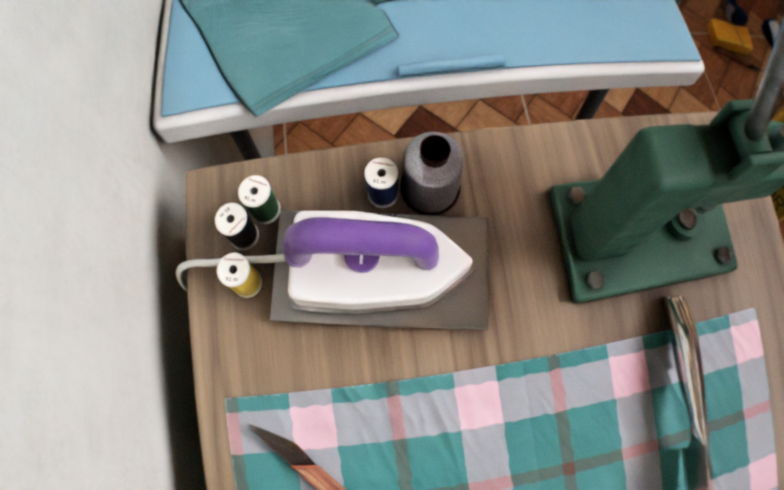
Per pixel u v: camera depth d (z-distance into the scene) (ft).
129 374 1.357
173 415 1.607
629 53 1.739
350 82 1.702
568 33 1.760
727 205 1.551
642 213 1.080
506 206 1.555
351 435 1.373
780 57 0.636
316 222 1.195
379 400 1.400
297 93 1.687
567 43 1.747
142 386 1.425
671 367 1.406
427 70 1.686
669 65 1.745
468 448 1.359
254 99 1.675
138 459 1.292
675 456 1.329
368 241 1.187
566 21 1.776
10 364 0.832
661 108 4.430
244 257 1.372
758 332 1.425
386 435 1.372
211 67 1.732
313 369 1.427
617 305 1.466
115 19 1.465
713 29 4.598
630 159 1.049
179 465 1.560
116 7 1.470
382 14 1.771
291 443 1.346
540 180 1.578
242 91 1.688
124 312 1.396
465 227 1.502
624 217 1.129
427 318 1.430
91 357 1.165
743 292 1.467
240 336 1.454
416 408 1.393
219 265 1.365
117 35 1.483
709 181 0.967
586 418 1.374
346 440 1.369
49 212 1.062
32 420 0.863
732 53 4.563
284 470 1.344
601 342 1.437
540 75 1.733
